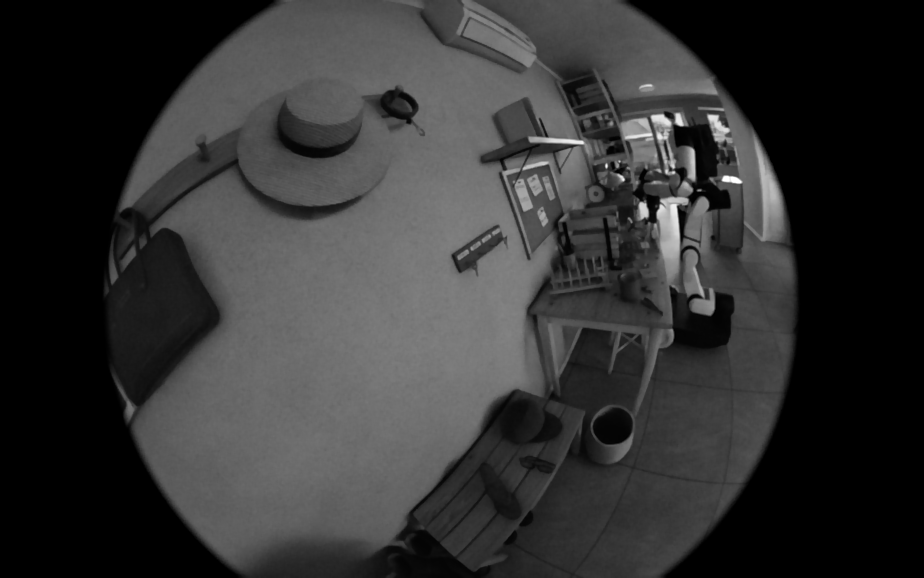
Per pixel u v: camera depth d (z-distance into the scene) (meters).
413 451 0.598
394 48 0.412
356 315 0.474
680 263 1.569
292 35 0.186
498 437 0.771
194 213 0.208
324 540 0.359
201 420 0.216
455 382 0.699
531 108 0.665
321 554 0.334
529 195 0.935
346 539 0.412
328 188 0.343
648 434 0.724
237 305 0.298
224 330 0.279
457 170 0.644
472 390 0.759
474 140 0.688
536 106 1.066
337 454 0.437
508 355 0.897
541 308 0.920
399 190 0.519
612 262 0.928
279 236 0.346
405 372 0.570
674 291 1.147
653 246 0.868
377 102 0.416
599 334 1.496
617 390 1.051
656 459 0.590
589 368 1.298
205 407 0.230
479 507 0.541
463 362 0.717
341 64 0.330
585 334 1.572
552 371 1.117
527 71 1.031
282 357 0.364
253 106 0.228
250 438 0.295
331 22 0.235
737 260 1.001
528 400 0.768
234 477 0.239
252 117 0.227
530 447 0.677
